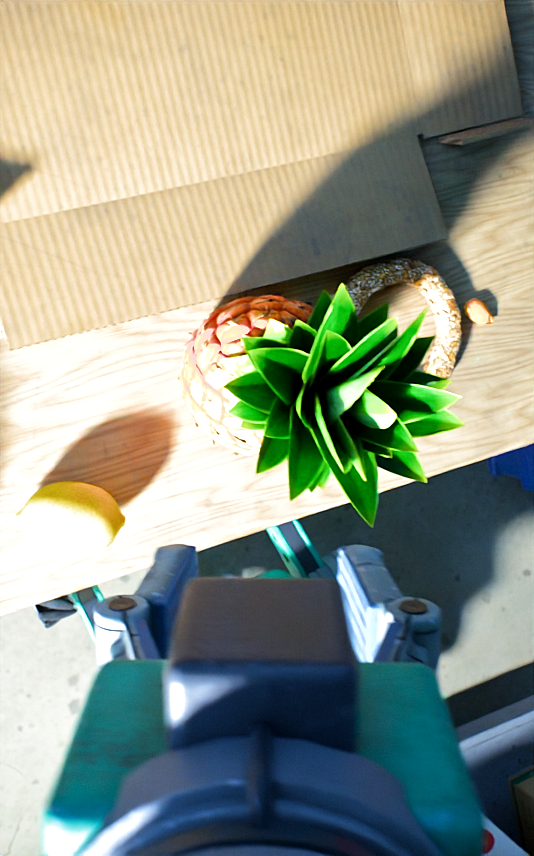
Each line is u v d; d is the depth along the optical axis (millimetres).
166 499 653
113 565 645
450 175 704
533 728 1564
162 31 614
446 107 687
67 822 138
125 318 605
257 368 492
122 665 180
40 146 595
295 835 125
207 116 630
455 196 707
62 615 1332
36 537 581
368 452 468
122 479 640
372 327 479
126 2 604
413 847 133
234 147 639
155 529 652
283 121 649
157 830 131
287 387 487
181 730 141
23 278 590
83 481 631
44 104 593
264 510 680
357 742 143
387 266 675
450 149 701
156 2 611
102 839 134
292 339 477
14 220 594
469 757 1524
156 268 616
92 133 605
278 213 646
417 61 678
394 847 131
